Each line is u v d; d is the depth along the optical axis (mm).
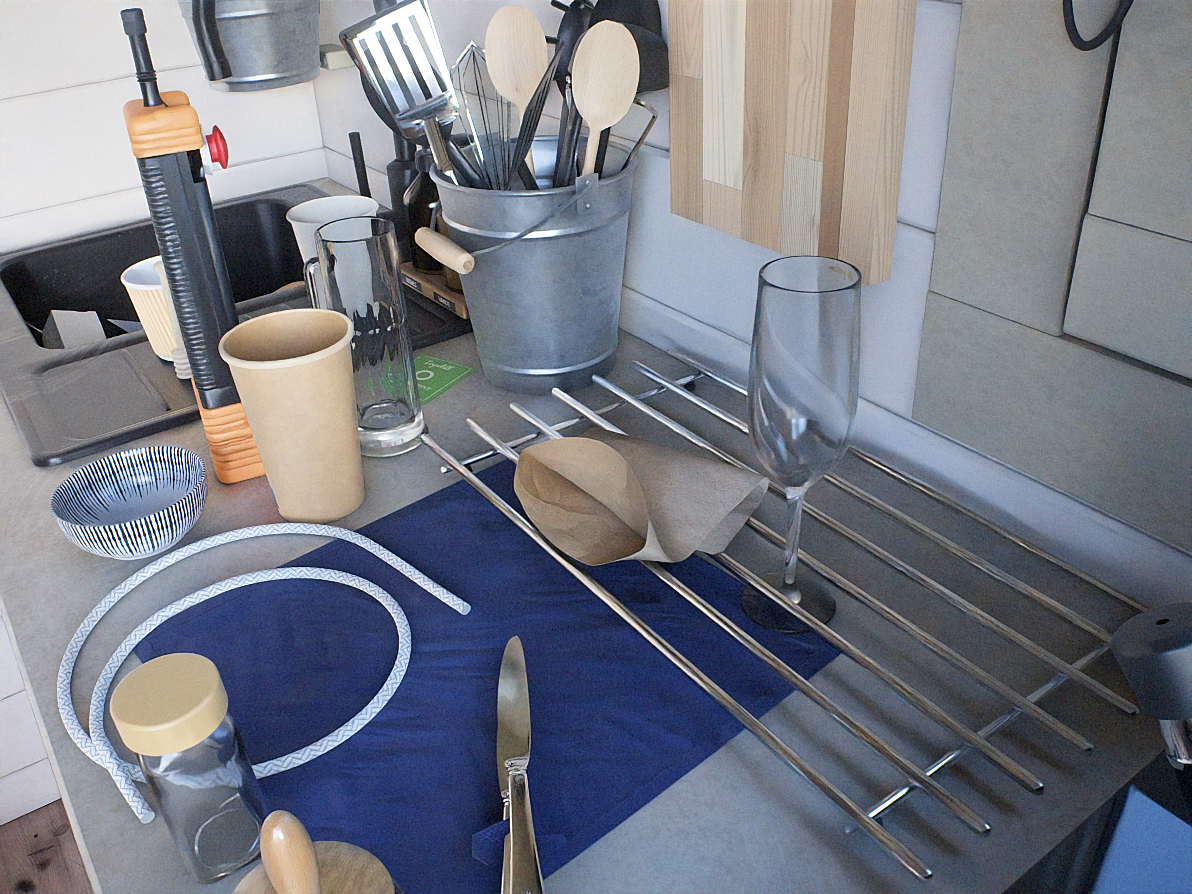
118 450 840
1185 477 559
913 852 479
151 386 928
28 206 1302
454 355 967
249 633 634
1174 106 480
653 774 526
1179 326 515
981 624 591
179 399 910
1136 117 497
